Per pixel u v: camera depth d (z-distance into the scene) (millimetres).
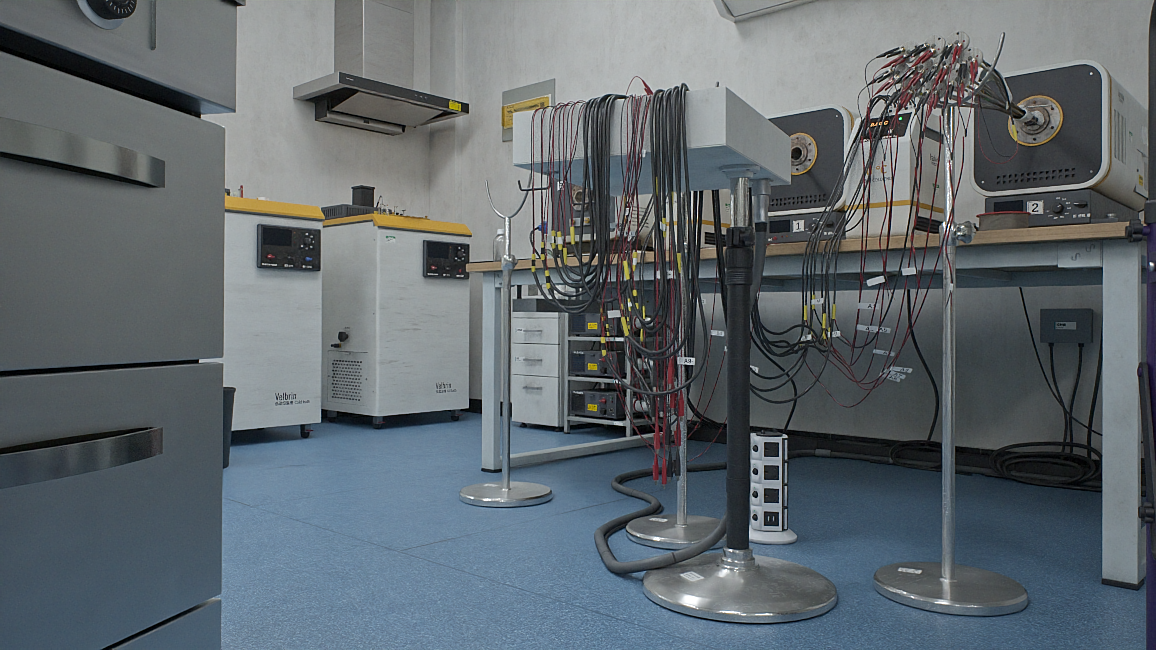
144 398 732
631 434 4076
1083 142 2204
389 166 5349
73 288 661
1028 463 3142
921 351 3491
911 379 3517
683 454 2269
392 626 1596
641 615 1663
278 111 4806
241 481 3021
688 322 1582
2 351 603
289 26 4854
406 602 1732
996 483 3064
